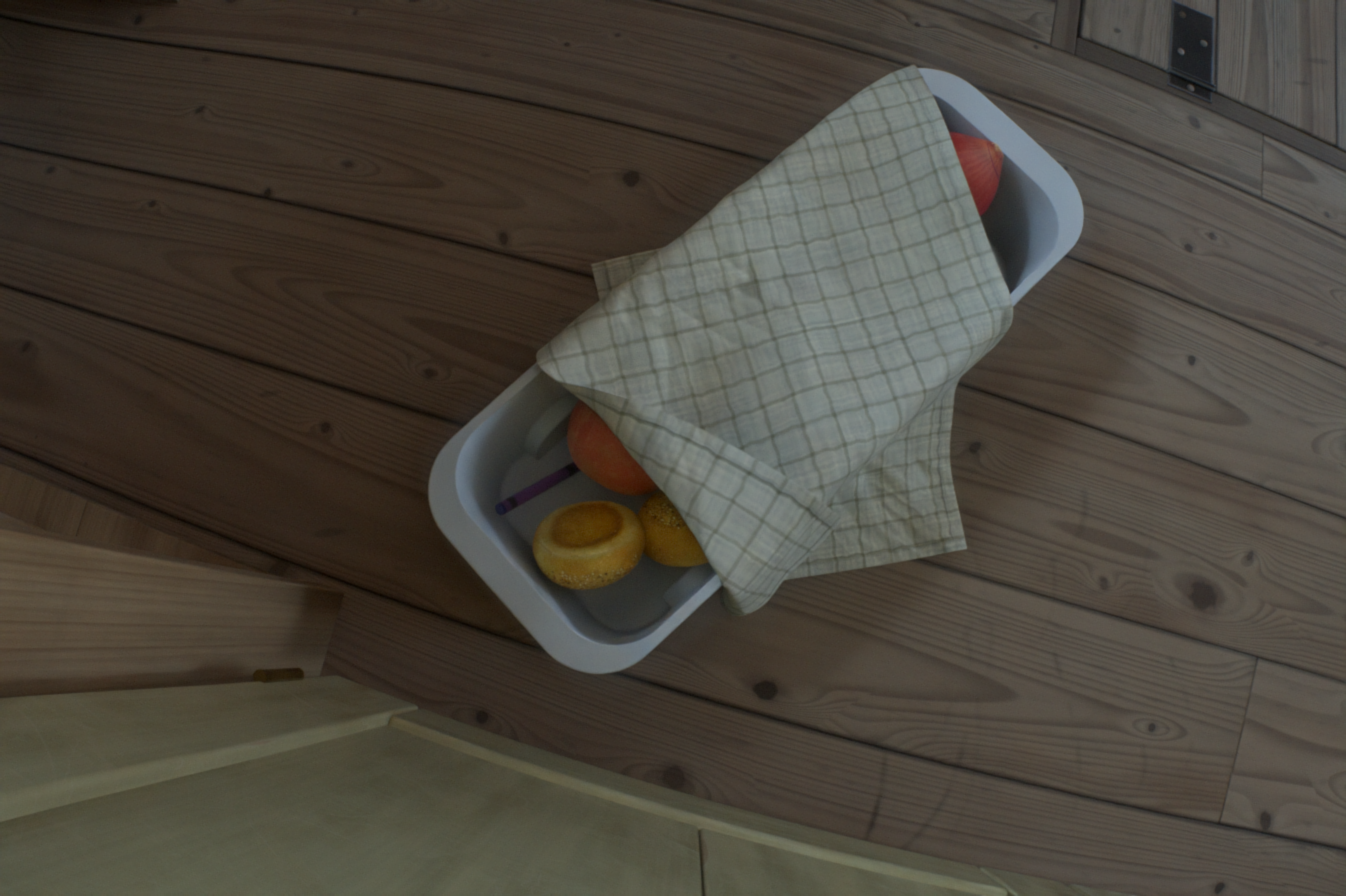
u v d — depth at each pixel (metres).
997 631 0.642
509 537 0.584
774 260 0.582
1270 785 0.624
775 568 0.560
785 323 0.574
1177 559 0.656
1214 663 0.641
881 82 0.593
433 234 0.687
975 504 0.659
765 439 0.557
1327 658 0.644
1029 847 0.613
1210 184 0.720
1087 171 0.716
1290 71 0.752
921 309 0.574
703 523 0.530
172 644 0.406
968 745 0.627
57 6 0.729
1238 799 0.622
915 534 0.652
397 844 0.278
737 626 0.638
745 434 0.563
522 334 0.673
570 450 0.586
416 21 0.726
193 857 0.199
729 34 0.729
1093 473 0.666
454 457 0.538
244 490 0.645
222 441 0.651
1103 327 0.689
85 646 0.331
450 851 0.291
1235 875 0.610
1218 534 0.661
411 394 0.662
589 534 0.557
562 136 0.705
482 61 0.718
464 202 0.692
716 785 0.617
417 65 0.717
